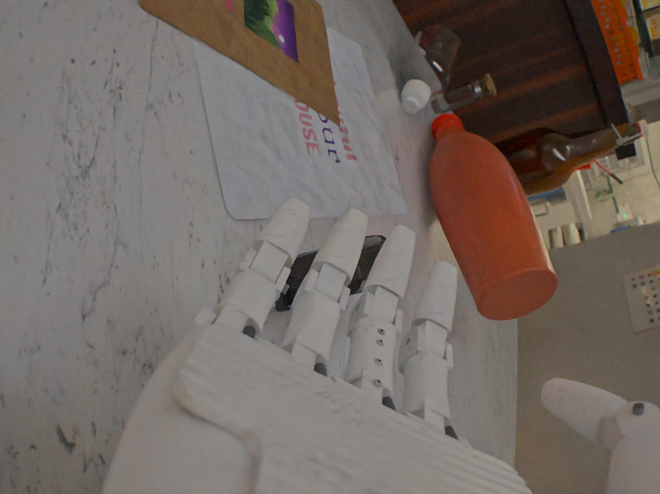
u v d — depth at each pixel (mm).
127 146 230
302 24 418
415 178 558
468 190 500
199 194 266
